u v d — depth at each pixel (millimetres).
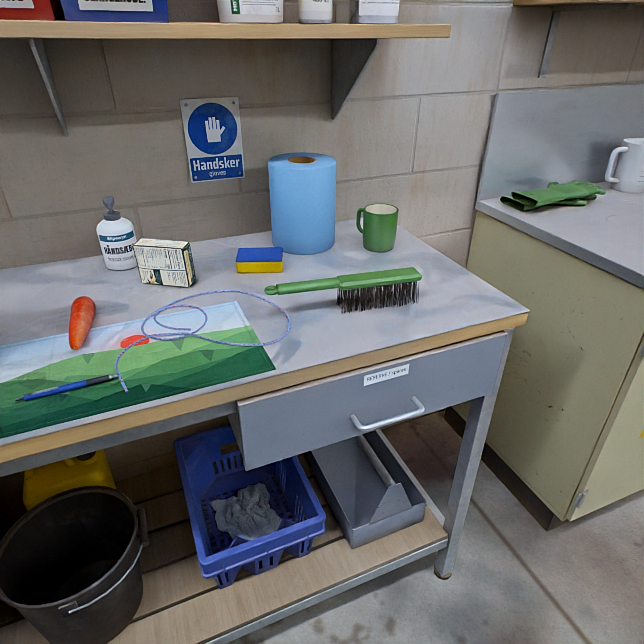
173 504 1363
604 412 1230
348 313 905
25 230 1051
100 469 1233
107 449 1421
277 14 880
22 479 1358
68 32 720
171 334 829
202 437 1361
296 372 762
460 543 1486
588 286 1196
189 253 962
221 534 1280
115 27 738
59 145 999
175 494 1392
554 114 1434
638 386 1170
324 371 785
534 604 1335
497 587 1373
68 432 652
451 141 1366
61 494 1107
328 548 1253
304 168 1026
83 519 1150
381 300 927
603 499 1443
